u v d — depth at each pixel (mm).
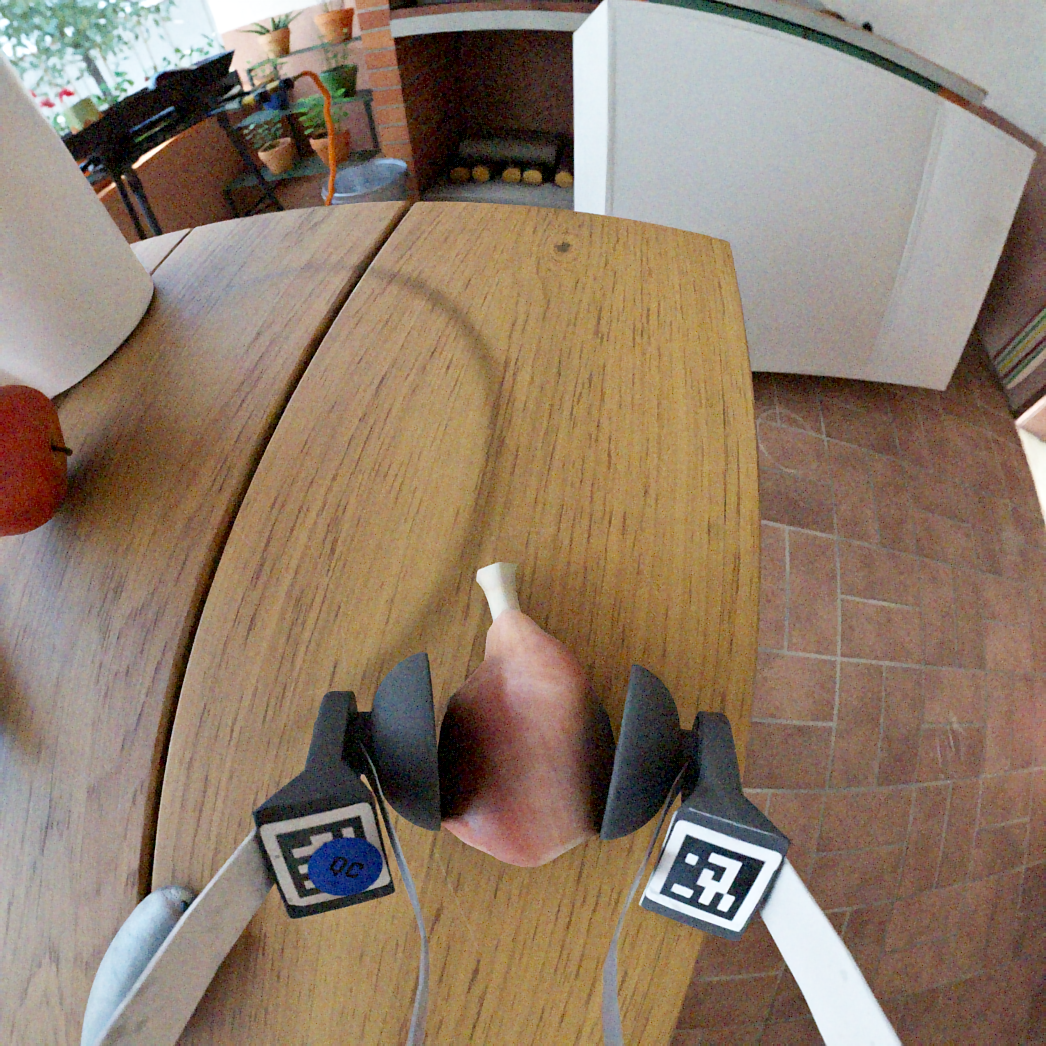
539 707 87
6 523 105
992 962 456
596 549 136
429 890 99
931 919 550
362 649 125
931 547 920
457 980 87
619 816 74
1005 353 1103
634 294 179
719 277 187
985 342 1259
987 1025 380
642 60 485
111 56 4206
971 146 466
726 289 183
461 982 87
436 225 203
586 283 182
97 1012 55
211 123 1087
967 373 1190
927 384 974
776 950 588
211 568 136
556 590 131
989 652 800
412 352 166
